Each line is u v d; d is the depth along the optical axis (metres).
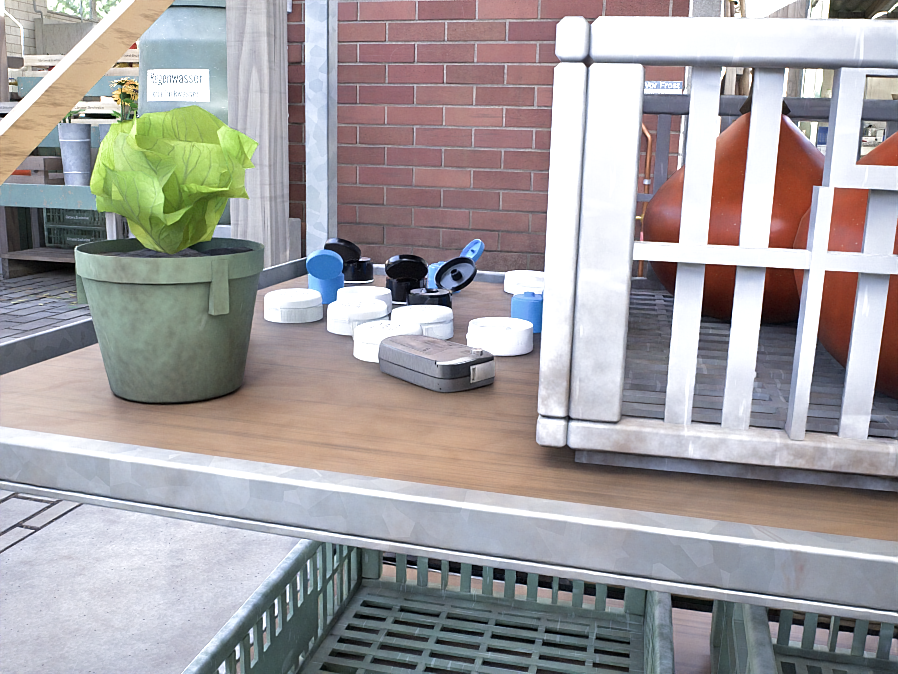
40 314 3.207
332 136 0.829
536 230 3.414
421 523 0.281
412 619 0.768
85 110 3.643
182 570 1.321
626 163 0.297
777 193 0.498
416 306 0.567
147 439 0.350
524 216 3.413
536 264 3.442
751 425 0.390
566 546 0.270
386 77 3.447
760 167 0.295
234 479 0.297
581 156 0.301
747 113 0.549
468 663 0.703
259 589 0.609
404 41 3.398
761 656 0.457
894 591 0.246
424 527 0.281
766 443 0.307
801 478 0.322
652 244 0.303
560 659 0.737
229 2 1.780
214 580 1.295
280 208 1.902
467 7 3.303
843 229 0.360
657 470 0.332
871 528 0.283
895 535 0.278
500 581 0.878
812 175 0.509
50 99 0.851
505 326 0.543
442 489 0.287
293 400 0.410
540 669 0.721
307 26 0.802
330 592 0.749
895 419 0.360
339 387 0.434
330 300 0.658
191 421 0.374
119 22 0.919
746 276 0.304
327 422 0.379
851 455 0.302
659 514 0.271
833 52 0.276
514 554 0.275
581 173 0.302
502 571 0.897
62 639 1.123
